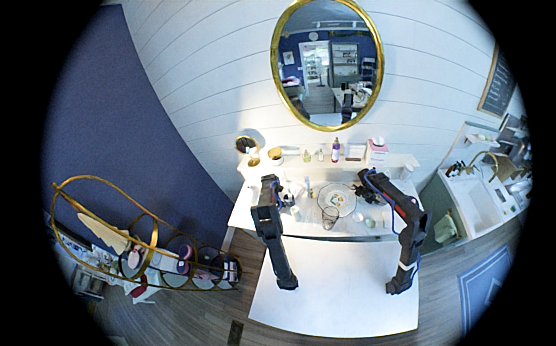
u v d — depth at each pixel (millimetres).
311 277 491
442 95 373
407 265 262
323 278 476
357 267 472
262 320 365
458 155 541
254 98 657
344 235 615
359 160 754
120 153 451
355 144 764
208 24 360
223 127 828
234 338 656
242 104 691
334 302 385
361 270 457
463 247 624
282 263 402
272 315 381
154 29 308
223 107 716
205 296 1014
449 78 293
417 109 492
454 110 385
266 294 459
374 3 219
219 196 1448
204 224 1170
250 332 723
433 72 322
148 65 478
